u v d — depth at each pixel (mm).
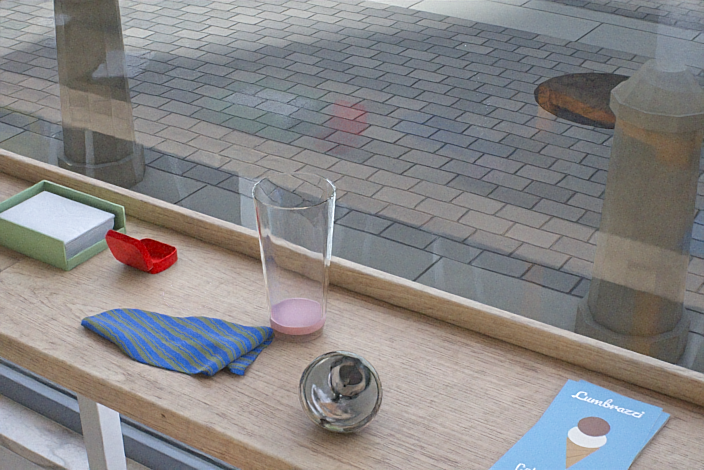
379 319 1243
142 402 1118
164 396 1119
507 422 1082
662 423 1067
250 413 1096
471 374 1152
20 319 1242
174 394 1122
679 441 1051
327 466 1027
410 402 1111
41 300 1277
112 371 1156
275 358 1178
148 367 1163
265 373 1155
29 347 1196
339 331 1223
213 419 1087
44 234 1328
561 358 1169
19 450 1917
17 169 1553
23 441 1914
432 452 1043
